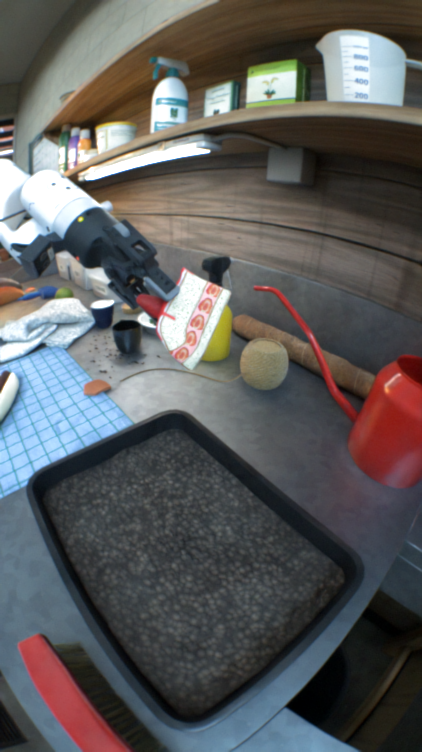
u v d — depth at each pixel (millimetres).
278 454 409
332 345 575
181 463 341
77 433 417
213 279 526
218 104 381
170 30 236
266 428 450
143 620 197
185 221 742
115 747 90
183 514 287
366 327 502
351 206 426
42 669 130
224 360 606
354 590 201
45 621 204
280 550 257
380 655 738
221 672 165
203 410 477
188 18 195
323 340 586
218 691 152
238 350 644
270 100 308
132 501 297
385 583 340
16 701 486
